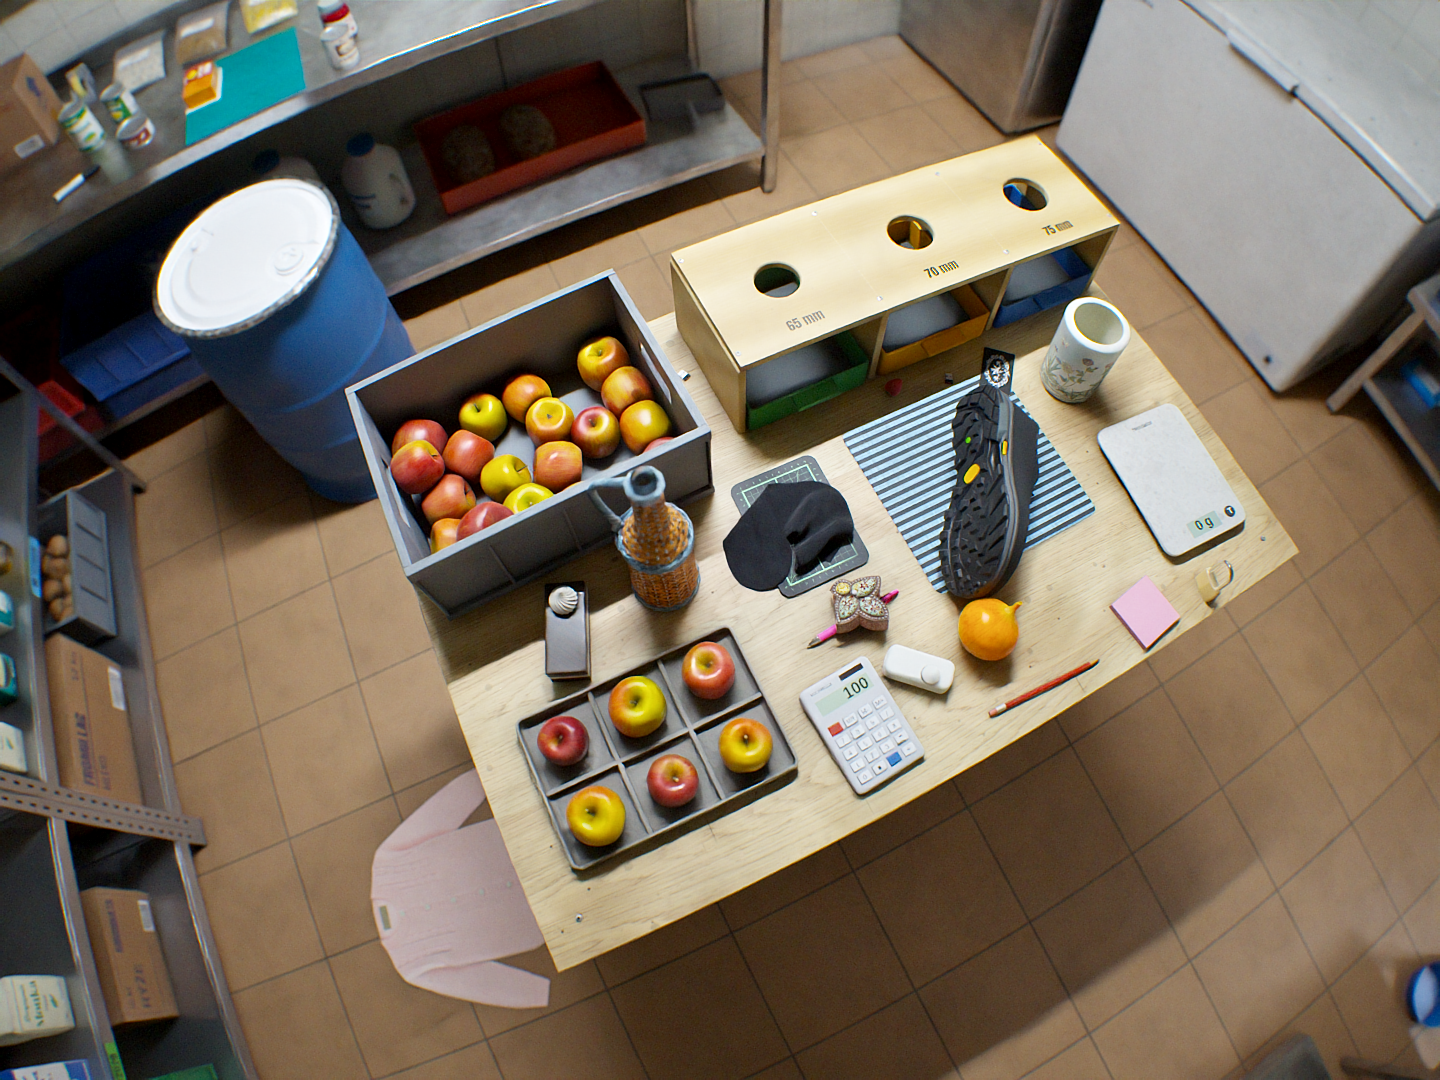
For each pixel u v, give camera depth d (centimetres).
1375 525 200.7
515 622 105.0
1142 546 107.6
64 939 111.6
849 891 167.5
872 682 98.9
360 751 181.9
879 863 169.9
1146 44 201.7
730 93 278.8
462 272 243.9
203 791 176.9
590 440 108.7
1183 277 233.2
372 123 234.2
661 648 103.2
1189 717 180.5
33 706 130.4
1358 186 159.7
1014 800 174.5
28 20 147.9
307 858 170.8
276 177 160.9
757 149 236.3
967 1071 149.5
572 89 250.0
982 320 118.8
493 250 223.9
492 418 110.7
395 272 218.3
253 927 163.3
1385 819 165.6
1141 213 238.1
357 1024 154.8
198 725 184.1
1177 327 230.8
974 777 177.1
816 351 120.7
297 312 150.3
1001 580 98.3
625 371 111.4
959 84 272.1
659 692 95.3
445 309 237.6
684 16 245.9
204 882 167.3
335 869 169.9
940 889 166.9
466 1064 151.9
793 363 119.8
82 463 219.1
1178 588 104.7
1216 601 103.7
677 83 250.3
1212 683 183.8
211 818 174.1
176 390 204.9
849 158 262.2
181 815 166.1
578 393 118.2
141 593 190.5
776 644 103.1
